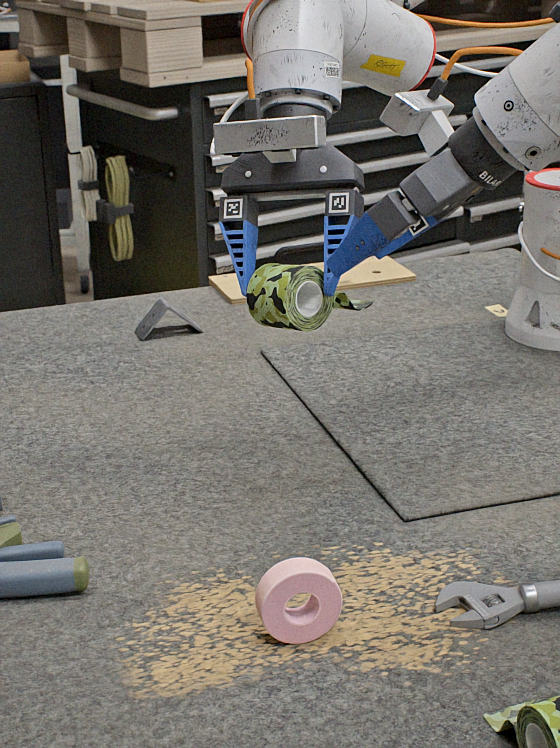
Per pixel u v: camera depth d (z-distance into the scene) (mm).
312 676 1002
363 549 1185
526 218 1635
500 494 1272
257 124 1020
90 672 1012
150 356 1662
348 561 1166
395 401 1496
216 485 1313
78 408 1507
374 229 971
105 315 1818
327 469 1343
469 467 1330
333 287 1057
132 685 995
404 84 1184
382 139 3196
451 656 1024
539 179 1623
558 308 1630
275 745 924
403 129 970
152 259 3188
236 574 1148
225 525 1233
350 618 1078
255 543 1200
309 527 1227
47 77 4751
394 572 1146
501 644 1038
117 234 3151
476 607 1067
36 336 1741
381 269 1969
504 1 3656
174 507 1270
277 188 1076
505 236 3541
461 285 1916
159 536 1215
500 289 1895
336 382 1551
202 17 3452
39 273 3671
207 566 1162
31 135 3524
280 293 1040
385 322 1768
